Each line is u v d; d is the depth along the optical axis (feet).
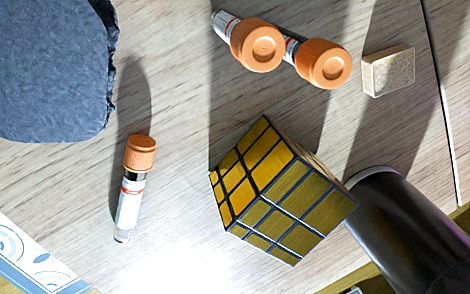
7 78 0.480
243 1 0.595
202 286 0.909
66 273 3.868
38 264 3.723
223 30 0.477
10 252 3.568
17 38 0.442
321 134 0.766
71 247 0.755
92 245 0.765
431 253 0.608
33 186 0.666
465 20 0.713
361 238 0.770
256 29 0.363
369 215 0.751
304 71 0.424
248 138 0.694
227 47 0.626
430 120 0.821
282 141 0.598
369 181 0.804
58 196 0.689
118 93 0.620
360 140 0.799
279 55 0.382
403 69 0.694
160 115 0.658
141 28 0.578
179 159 0.713
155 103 0.645
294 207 0.594
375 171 0.825
